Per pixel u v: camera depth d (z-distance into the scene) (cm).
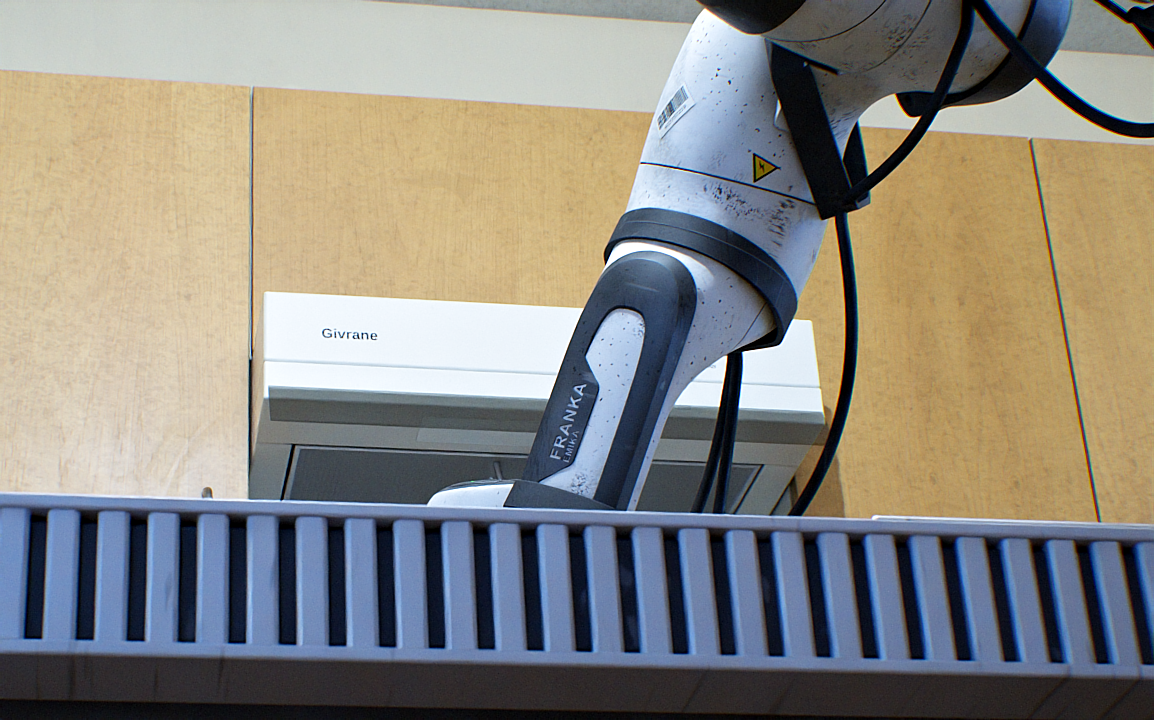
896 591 63.7
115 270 269.6
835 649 62.7
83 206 272.9
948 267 287.3
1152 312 288.8
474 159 284.2
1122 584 64.7
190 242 272.8
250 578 61.4
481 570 62.7
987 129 339.5
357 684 61.9
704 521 63.8
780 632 63.0
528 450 262.0
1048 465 276.2
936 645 63.1
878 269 285.6
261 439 257.8
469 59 331.4
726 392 141.3
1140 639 64.3
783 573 63.5
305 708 64.2
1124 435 279.8
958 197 292.5
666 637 62.1
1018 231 291.4
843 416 133.1
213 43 326.1
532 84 331.0
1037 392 280.8
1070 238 292.1
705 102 133.0
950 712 65.0
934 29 125.8
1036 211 293.3
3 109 277.4
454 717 64.7
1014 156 296.8
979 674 62.8
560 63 333.4
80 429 259.6
